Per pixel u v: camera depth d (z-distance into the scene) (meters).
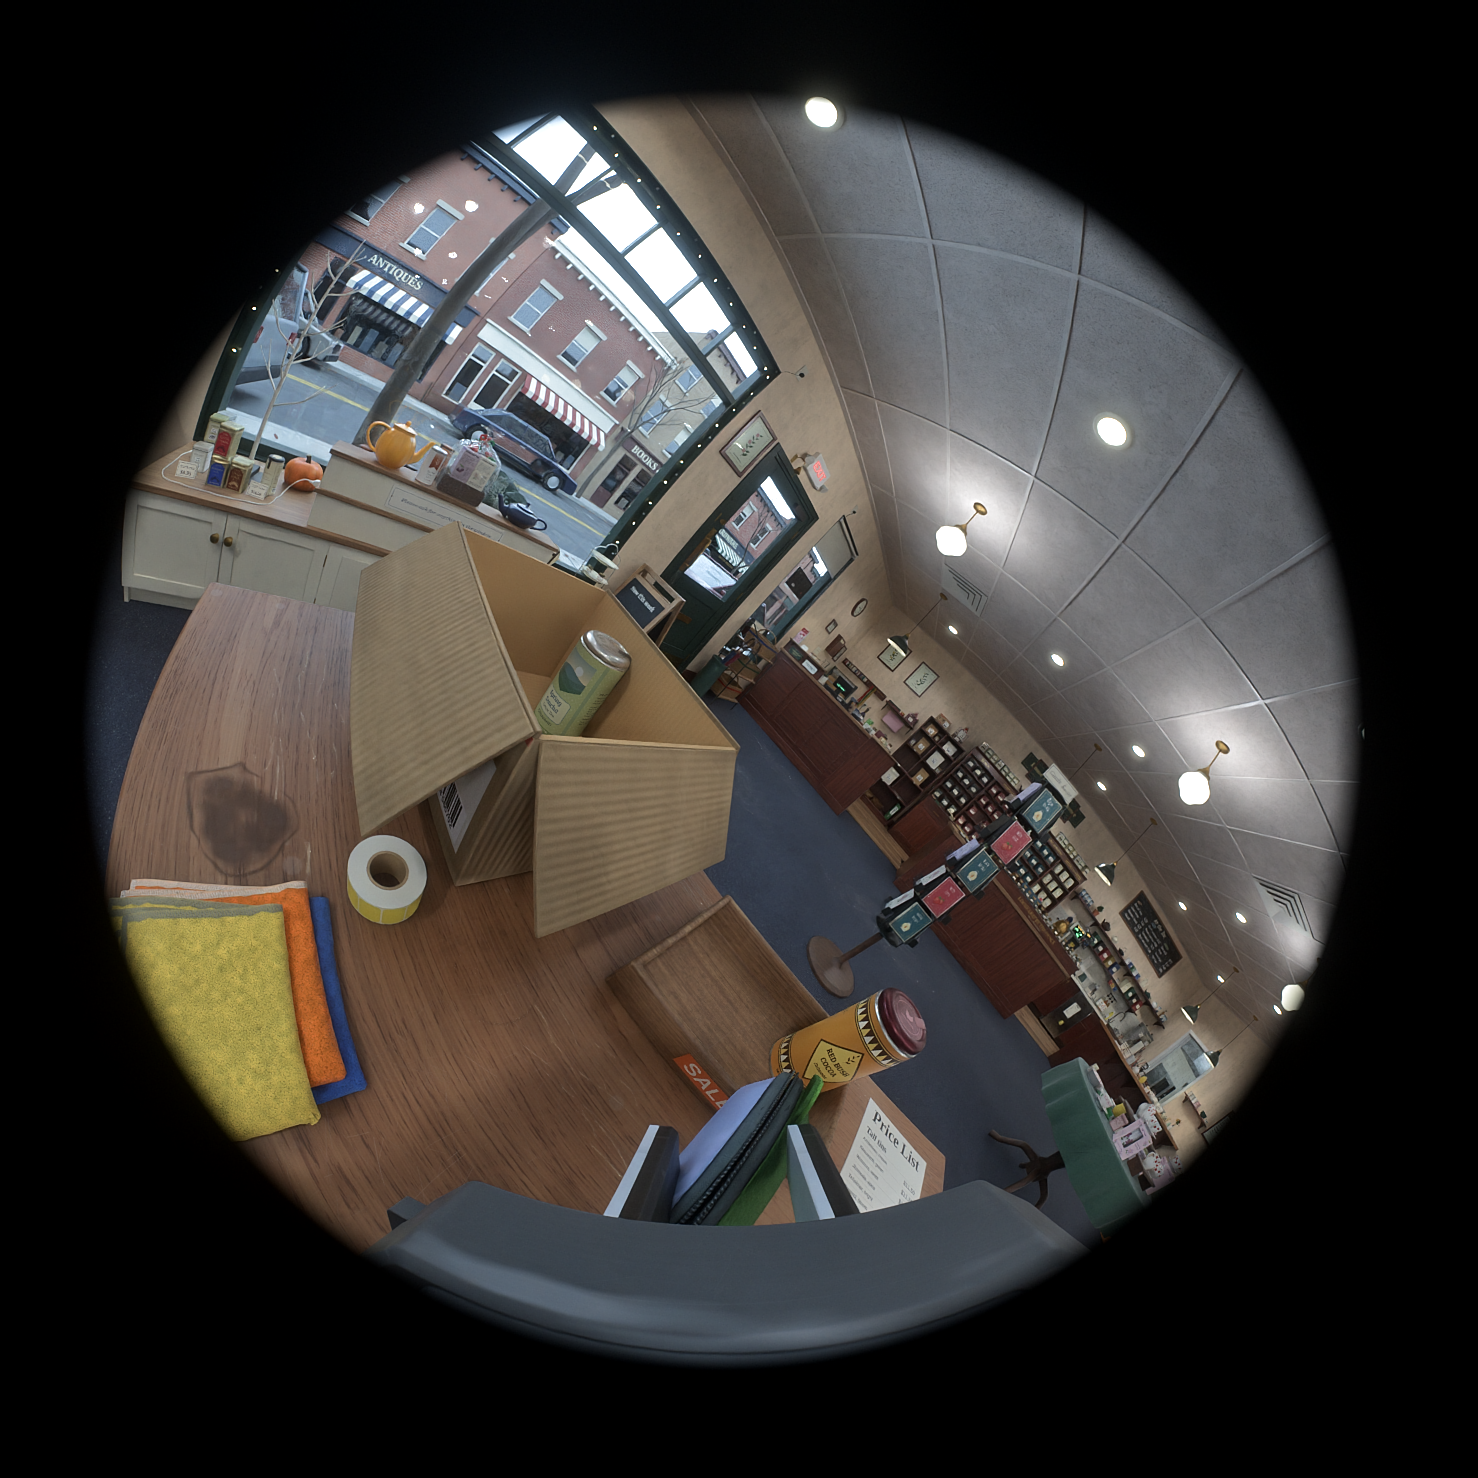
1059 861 4.249
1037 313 0.577
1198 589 0.843
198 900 0.065
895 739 5.963
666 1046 0.224
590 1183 0.117
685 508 2.297
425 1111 0.100
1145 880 3.429
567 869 0.195
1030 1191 0.803
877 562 4.541
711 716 0.389
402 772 0.153
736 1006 0.309
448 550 0.257
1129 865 3.705
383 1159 0.063
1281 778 0.663
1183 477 0.590
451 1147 0.092
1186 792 1.244
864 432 2.330
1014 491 1.622
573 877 0.199
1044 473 1.301
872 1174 0.200
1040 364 0.779
